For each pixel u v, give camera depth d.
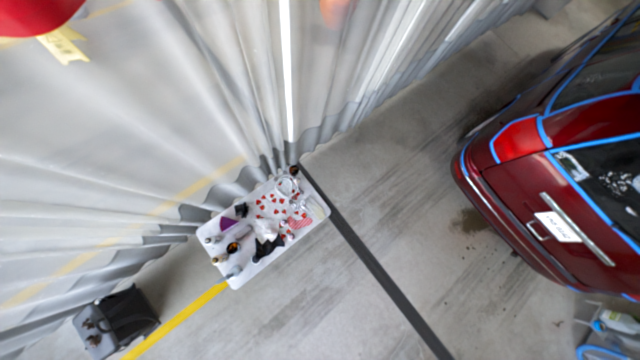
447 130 2.941
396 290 2.295
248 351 1.980
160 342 1.914
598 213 1.438
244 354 1.970
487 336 2.285
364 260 2.488
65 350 1.816
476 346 2.244
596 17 4.111
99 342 1.462
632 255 1.424
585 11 4.117
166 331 1.941
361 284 2.263
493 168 1.871
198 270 2.104
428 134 2.883
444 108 3.037
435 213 2.588
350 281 2.257
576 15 4.044
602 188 2.375
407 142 2.806
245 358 1.963
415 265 2.390
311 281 2.209
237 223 1.558
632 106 1.237
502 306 2.391
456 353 2.201
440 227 2.548
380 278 2.305
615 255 1.494
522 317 2.387
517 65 3.466
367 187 2.566
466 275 2.433
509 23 3.725
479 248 2.540
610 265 1.542
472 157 2.053
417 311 2.263
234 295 2.086
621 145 2.312
